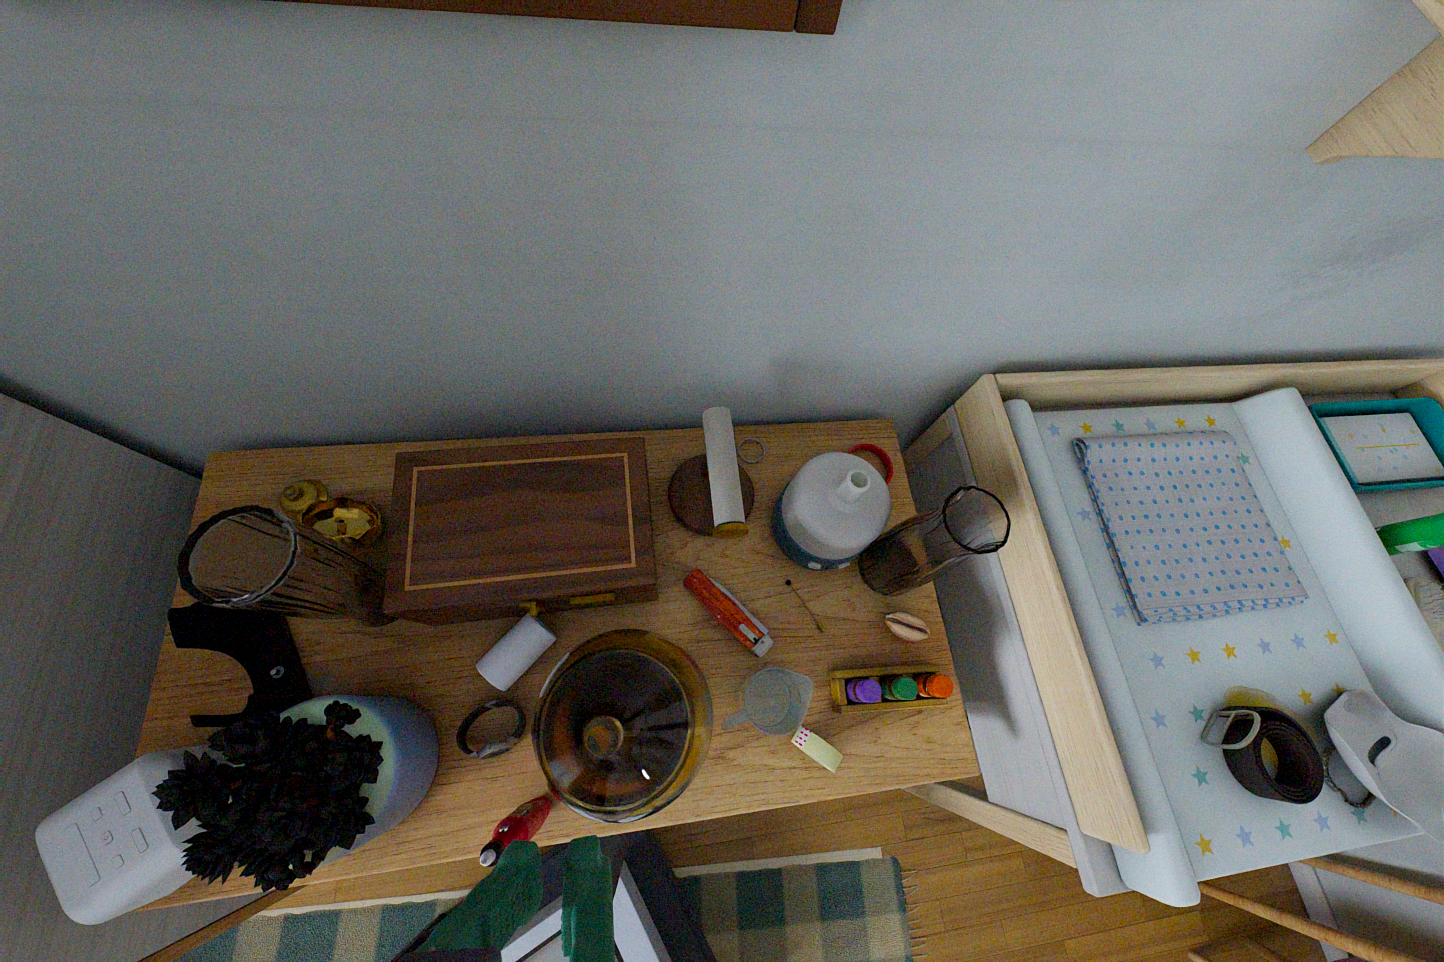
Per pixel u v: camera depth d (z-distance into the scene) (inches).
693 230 16.04
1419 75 13.37
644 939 38.42
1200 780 21.28
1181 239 18.92
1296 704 22.93
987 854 52.25
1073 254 19.01
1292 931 53.13
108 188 12.82
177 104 11.30
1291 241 19.71
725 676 22.82
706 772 21.43
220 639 19.74
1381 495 28.70
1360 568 24.53
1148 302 22.37
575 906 8.38
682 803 20.94
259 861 14.95
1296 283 22.31
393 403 23.02
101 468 21.45
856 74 12.32
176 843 15.80
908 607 24.90
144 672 22.59
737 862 49.42
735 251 17.03
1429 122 13.27
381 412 23.59
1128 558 24.03
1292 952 52.46
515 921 8.91
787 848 50.35
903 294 20.03
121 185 12.79
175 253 14.73
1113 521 24.63
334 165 12.92
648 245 16.39
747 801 21.24
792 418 28.87
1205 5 11.78
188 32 10.18
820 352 23.09
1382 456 28.47
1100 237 18.35
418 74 11.29
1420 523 24.76
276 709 18.83
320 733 17.28
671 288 18.29
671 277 17.79
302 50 10.65
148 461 23.46
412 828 19.60
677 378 23.75
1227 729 22.05
